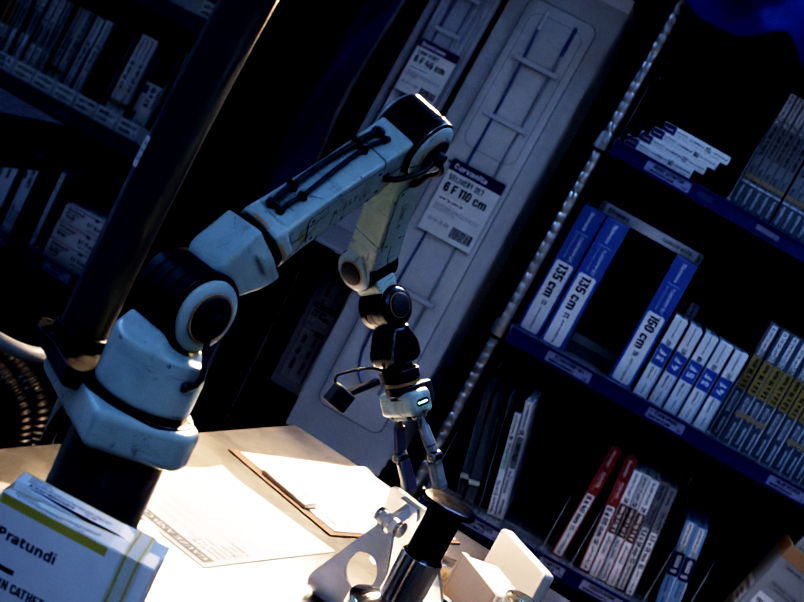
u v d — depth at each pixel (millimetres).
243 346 3628
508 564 1957
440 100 3026
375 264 1473
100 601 812
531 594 1895
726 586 3724
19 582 803
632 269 3612
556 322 3029
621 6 2967
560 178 3588
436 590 1593
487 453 3121
